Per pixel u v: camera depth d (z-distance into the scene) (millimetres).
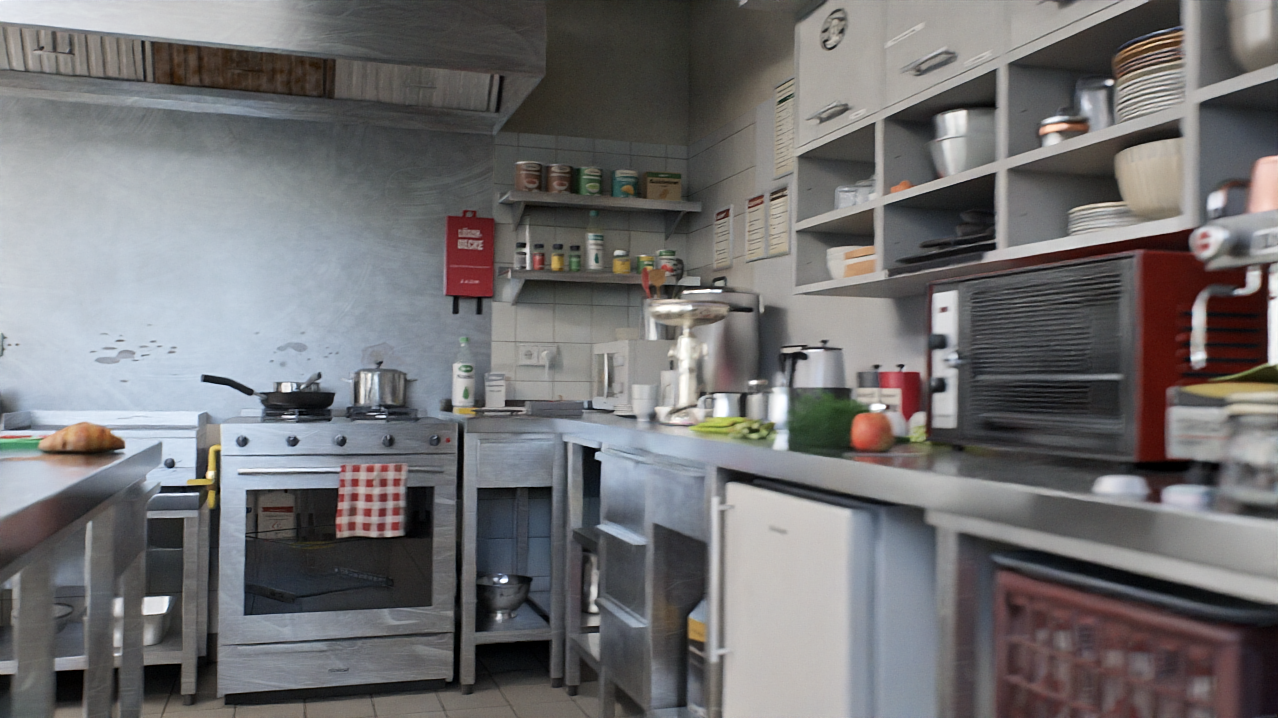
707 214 4309
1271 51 1511
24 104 3793
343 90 3988
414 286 4189
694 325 3199
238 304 3997
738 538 2273
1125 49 1770
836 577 1864
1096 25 1801
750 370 3528
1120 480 1242
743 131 3976
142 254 3901
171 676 3754
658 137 4495
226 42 3149
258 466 3406
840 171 2900
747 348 3517
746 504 2236
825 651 1898
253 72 3828
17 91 3780
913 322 2868
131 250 3891
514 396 4304
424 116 4117
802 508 1992
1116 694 1303
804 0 2781
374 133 4150
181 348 3937
